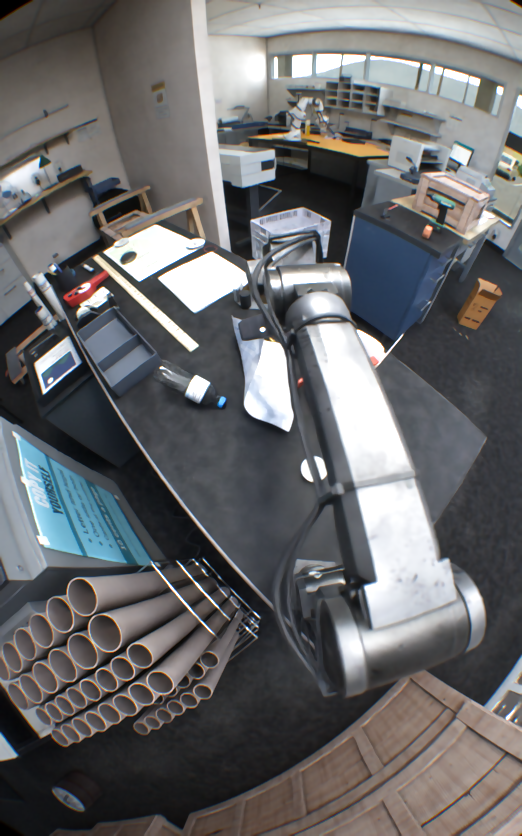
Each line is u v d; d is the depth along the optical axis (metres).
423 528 0.126
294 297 0.220
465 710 0.474
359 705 0.919
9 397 1.786
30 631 0.351
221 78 2.373
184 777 0.653
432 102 1.727
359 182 3.246
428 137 2.255
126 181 2.374
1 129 0.791
